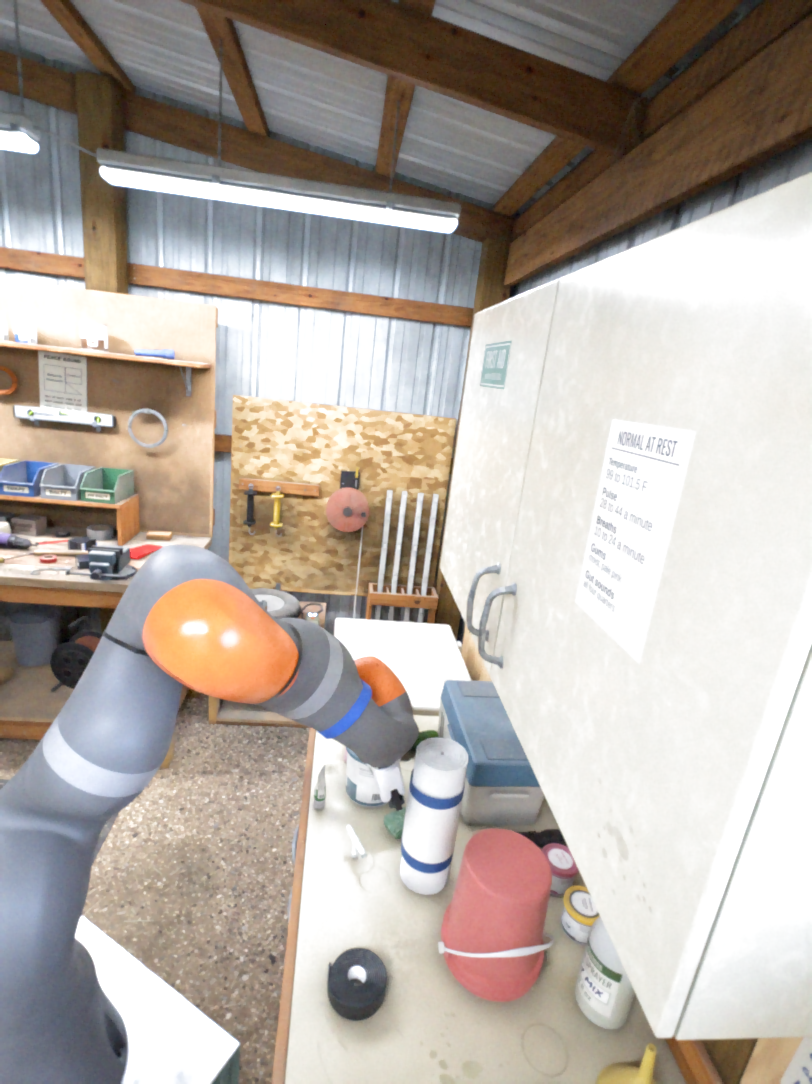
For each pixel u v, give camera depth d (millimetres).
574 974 975
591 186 1734
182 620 590
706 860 404
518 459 904
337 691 793
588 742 594
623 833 514
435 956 978
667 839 450
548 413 787
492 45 1431
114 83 2343
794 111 933
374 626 2235
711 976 429
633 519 539
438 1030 868
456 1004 907
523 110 1479
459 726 1363
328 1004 886
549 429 778
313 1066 806
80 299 2518
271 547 3071
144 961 1728
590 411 653
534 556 797
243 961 1761
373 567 3156
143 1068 831
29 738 2420
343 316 2814
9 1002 620
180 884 1988
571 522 681
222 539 3094
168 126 2485
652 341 532
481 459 1141
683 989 430
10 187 2535
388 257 2753
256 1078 1479
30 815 687
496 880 904
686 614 449
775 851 396
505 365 1019
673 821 444
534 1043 865
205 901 1938
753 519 385
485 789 1242
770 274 387
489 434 1094
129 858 2068
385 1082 797
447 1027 873
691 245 482
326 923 1014
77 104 2319
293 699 743
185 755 2624
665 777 459
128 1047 854
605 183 1636
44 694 2559
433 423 2950
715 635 413
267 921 1895
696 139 1203
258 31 1771
